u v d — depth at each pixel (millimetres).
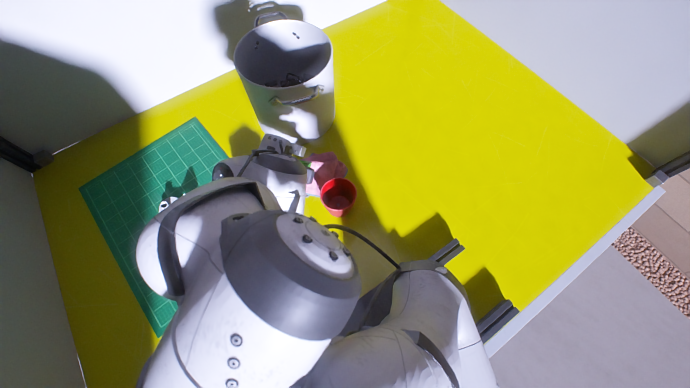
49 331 730
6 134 903
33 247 833
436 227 915
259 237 187
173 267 232
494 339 784
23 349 644
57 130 985
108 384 739
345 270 201
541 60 1143
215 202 278
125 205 947
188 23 974
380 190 969
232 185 296
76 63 874
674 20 779
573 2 955
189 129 1074
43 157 988
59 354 719
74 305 820
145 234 248
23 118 898
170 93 1125
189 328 190
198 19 982
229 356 177
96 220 926
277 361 181
